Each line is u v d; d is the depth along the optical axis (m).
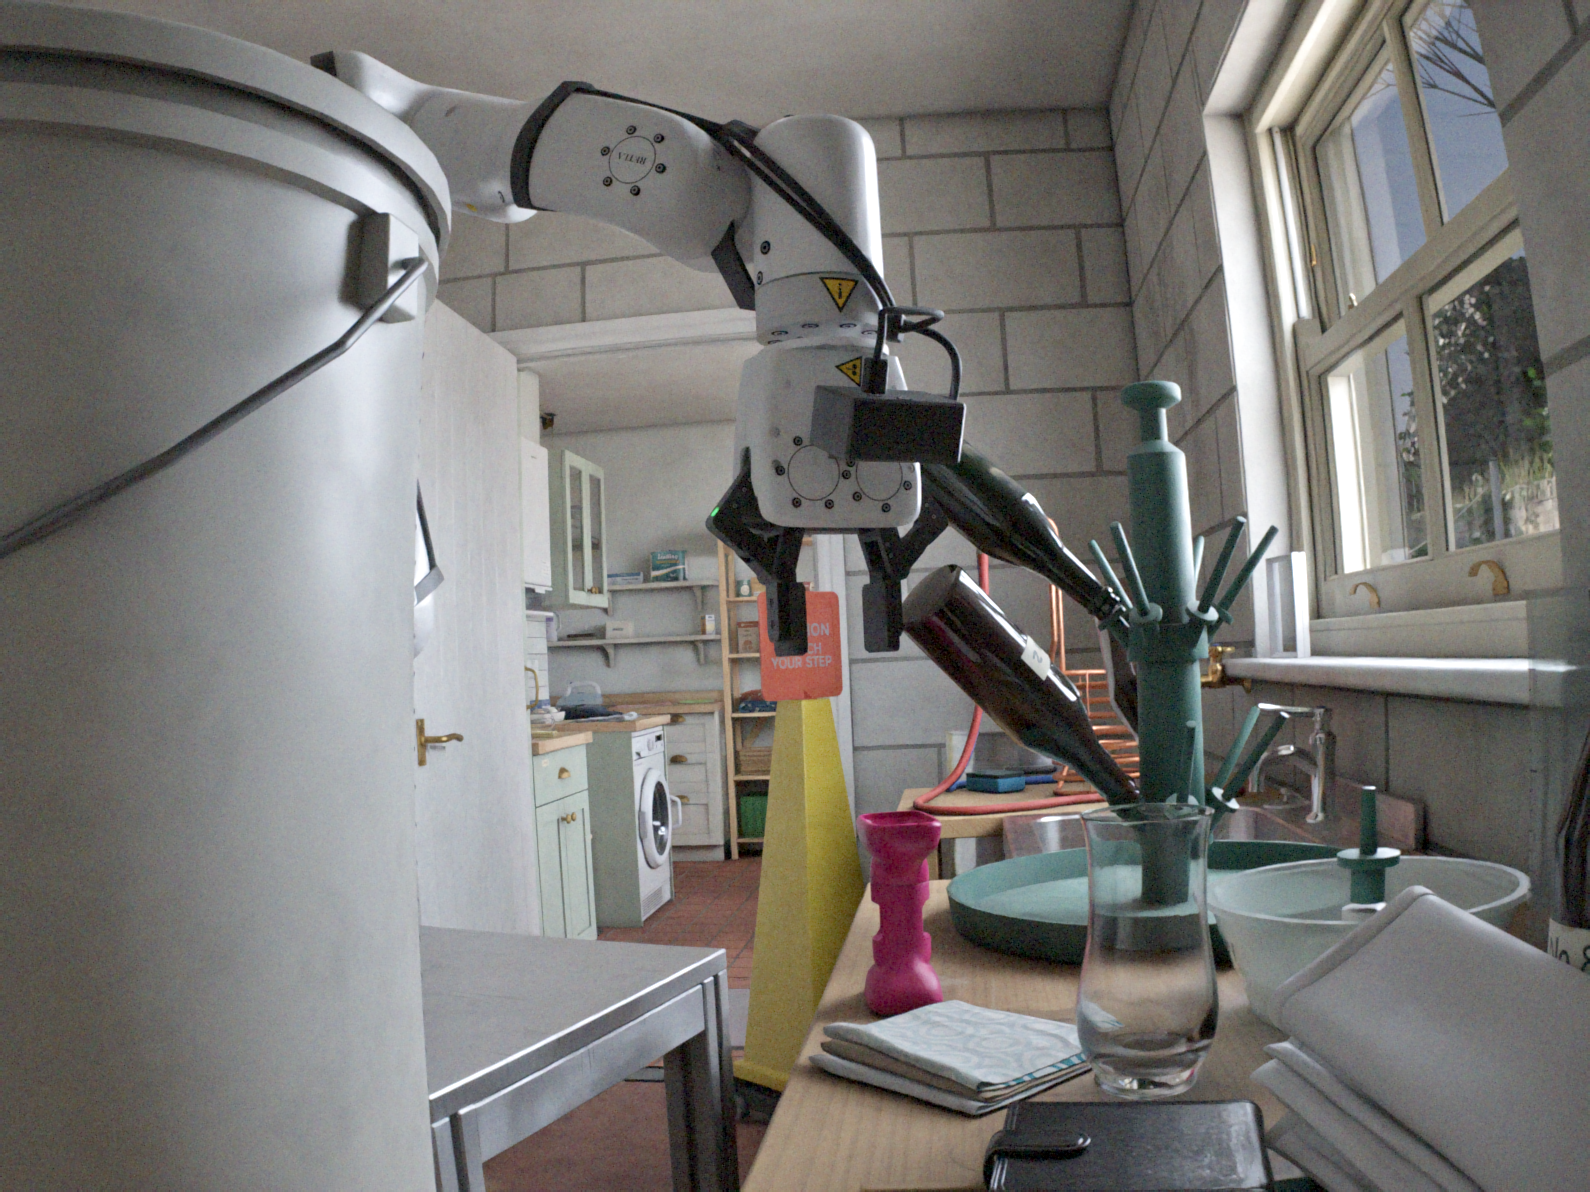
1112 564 3.208
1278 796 1.789
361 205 0.338
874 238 0.708
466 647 2.949
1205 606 1.018
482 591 3.083
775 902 2.986
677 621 7.753
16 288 0.251
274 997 0.307
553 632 7.715
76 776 0.263
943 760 3.255
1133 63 2.744
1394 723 1.373
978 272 3.269
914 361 3.287
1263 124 2.028
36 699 0.257
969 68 2.993
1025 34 2.795
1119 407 3.214
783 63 2.946
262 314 0.306
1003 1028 0.724
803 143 0.692
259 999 0.302
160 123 0.271
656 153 0.673
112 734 0.270
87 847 0.264
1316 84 1.870
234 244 0.296
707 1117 0.908
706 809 7.228
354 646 0.348
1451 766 1.187
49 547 0.259
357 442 0.349
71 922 0.260
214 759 0.294
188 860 0.286
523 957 0.929
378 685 0.364
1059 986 0.861
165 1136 0.273
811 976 2.873
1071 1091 0.641
